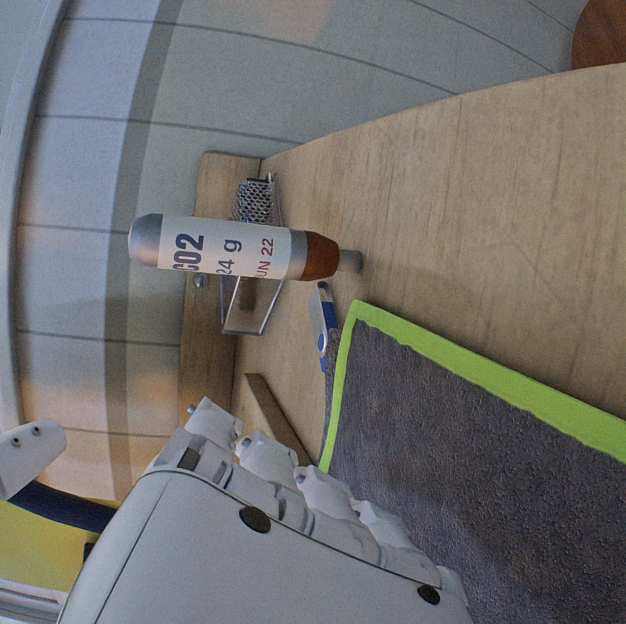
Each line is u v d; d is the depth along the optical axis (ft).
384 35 1.720
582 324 0.319
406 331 0.546
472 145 0.473
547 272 0.362
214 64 1.504
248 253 0.630
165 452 0.227
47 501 0.632
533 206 0.382
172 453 0.231
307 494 0.380
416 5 1.736
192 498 0.191
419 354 0.510
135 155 1.479
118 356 1.610
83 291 1.508
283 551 0.194
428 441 0.471
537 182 0.377
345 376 0.685
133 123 1.446
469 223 0.475
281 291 1.167
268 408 1.073
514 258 0.405
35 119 1.280
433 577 0.272
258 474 0.321
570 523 0.267
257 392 1.161
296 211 1.104
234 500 0.214
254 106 1.604
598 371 0.297
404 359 0.538
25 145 1.260
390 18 1.709
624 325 0.278
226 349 1.711
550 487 0.297
